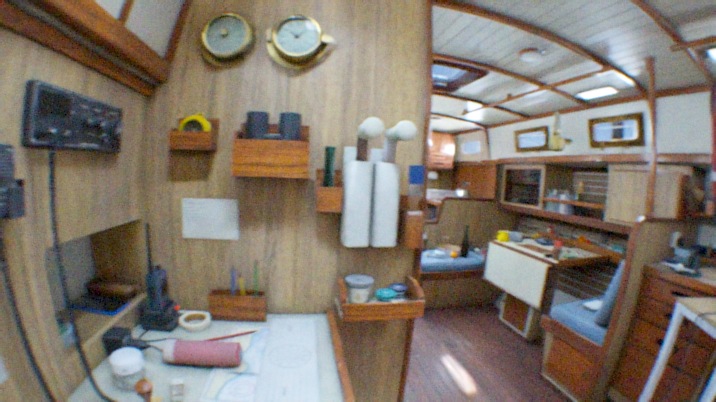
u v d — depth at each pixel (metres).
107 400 0.351
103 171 0.488
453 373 1.668
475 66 1.585
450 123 3.364
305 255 0.772
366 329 0.830
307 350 0.601
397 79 0.758
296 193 0.749
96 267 0.647
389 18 0.733
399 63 0.753
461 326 2.296
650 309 0.995
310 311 0.793
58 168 0.356
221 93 0.684
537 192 2.980
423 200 0.803
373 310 0.694
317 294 0.791
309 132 0.730
